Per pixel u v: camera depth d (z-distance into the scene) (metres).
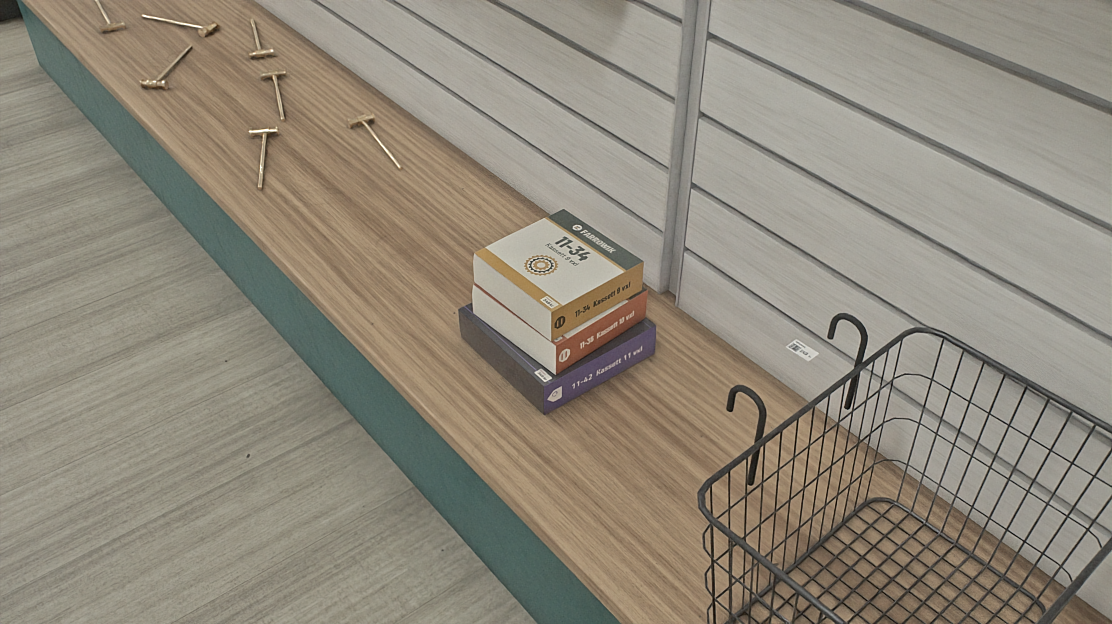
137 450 1.598
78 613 1.373
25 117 2.395
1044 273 0.933
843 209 1.096
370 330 1.367
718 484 1.167
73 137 2.327
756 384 1.294
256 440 1.617
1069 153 0.867
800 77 1.082
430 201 1.605
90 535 1.472
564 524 1.121
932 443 1.077
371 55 1.848
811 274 1.175
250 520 1.496
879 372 1.152
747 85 1.134
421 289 1.435
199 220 1.935
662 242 1.374
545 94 1.471
